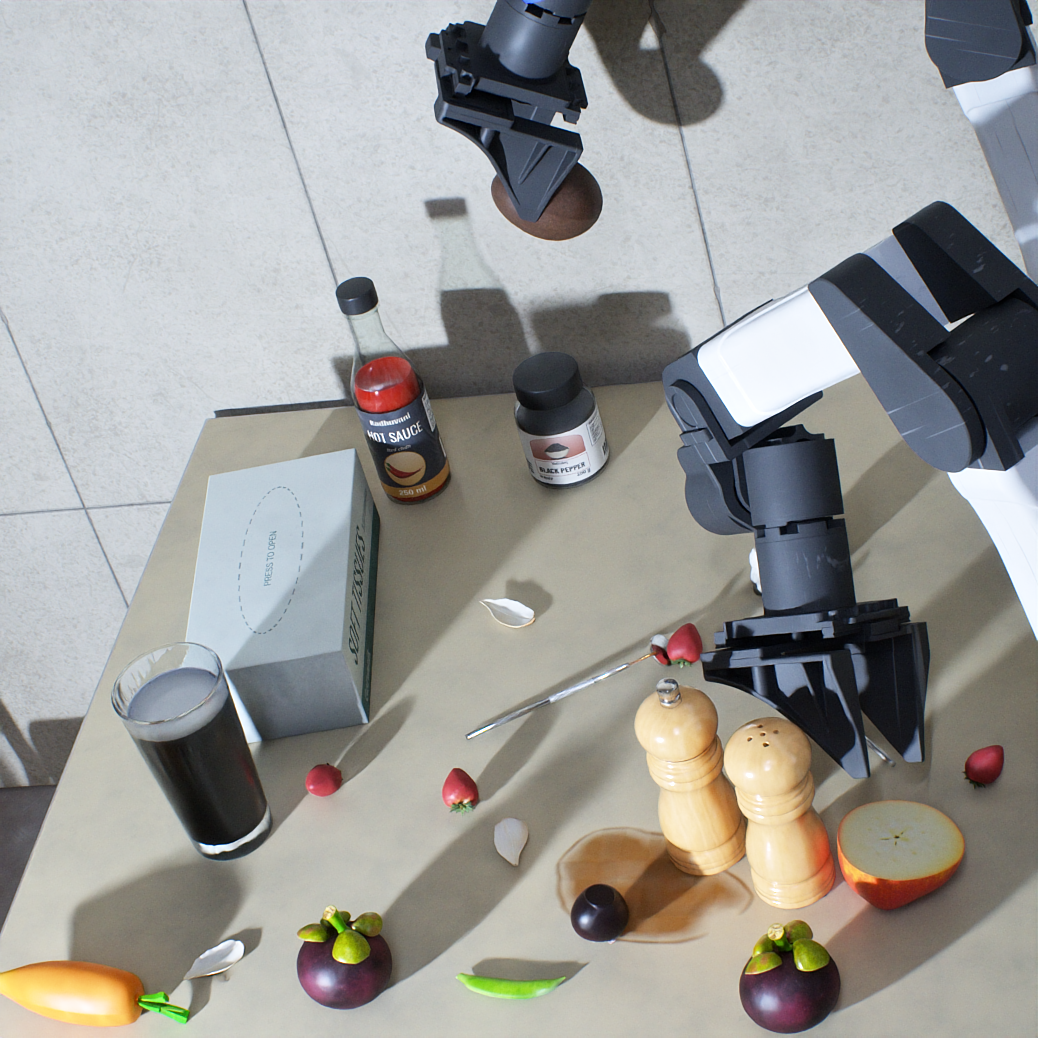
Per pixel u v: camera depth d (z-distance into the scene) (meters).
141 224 1.916
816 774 1.553
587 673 1.676
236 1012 1.508
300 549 1.737
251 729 1.690
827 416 1.833
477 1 1.730
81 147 1.874
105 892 1.617
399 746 1.663
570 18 1.544
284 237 1.902
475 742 1.649
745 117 1.758
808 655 1.421
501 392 1.971
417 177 1.843
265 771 1.674
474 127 1.576
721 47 1.722
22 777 2.405
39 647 2.270
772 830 1.433
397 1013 1.478
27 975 1.515
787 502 1.455
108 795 1.691
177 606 1.837
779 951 1.381
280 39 1.778
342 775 1.654
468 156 1.823
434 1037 1.457
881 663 1.486
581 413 1.812
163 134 1.853
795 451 1.454
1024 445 1.236
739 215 1.817
